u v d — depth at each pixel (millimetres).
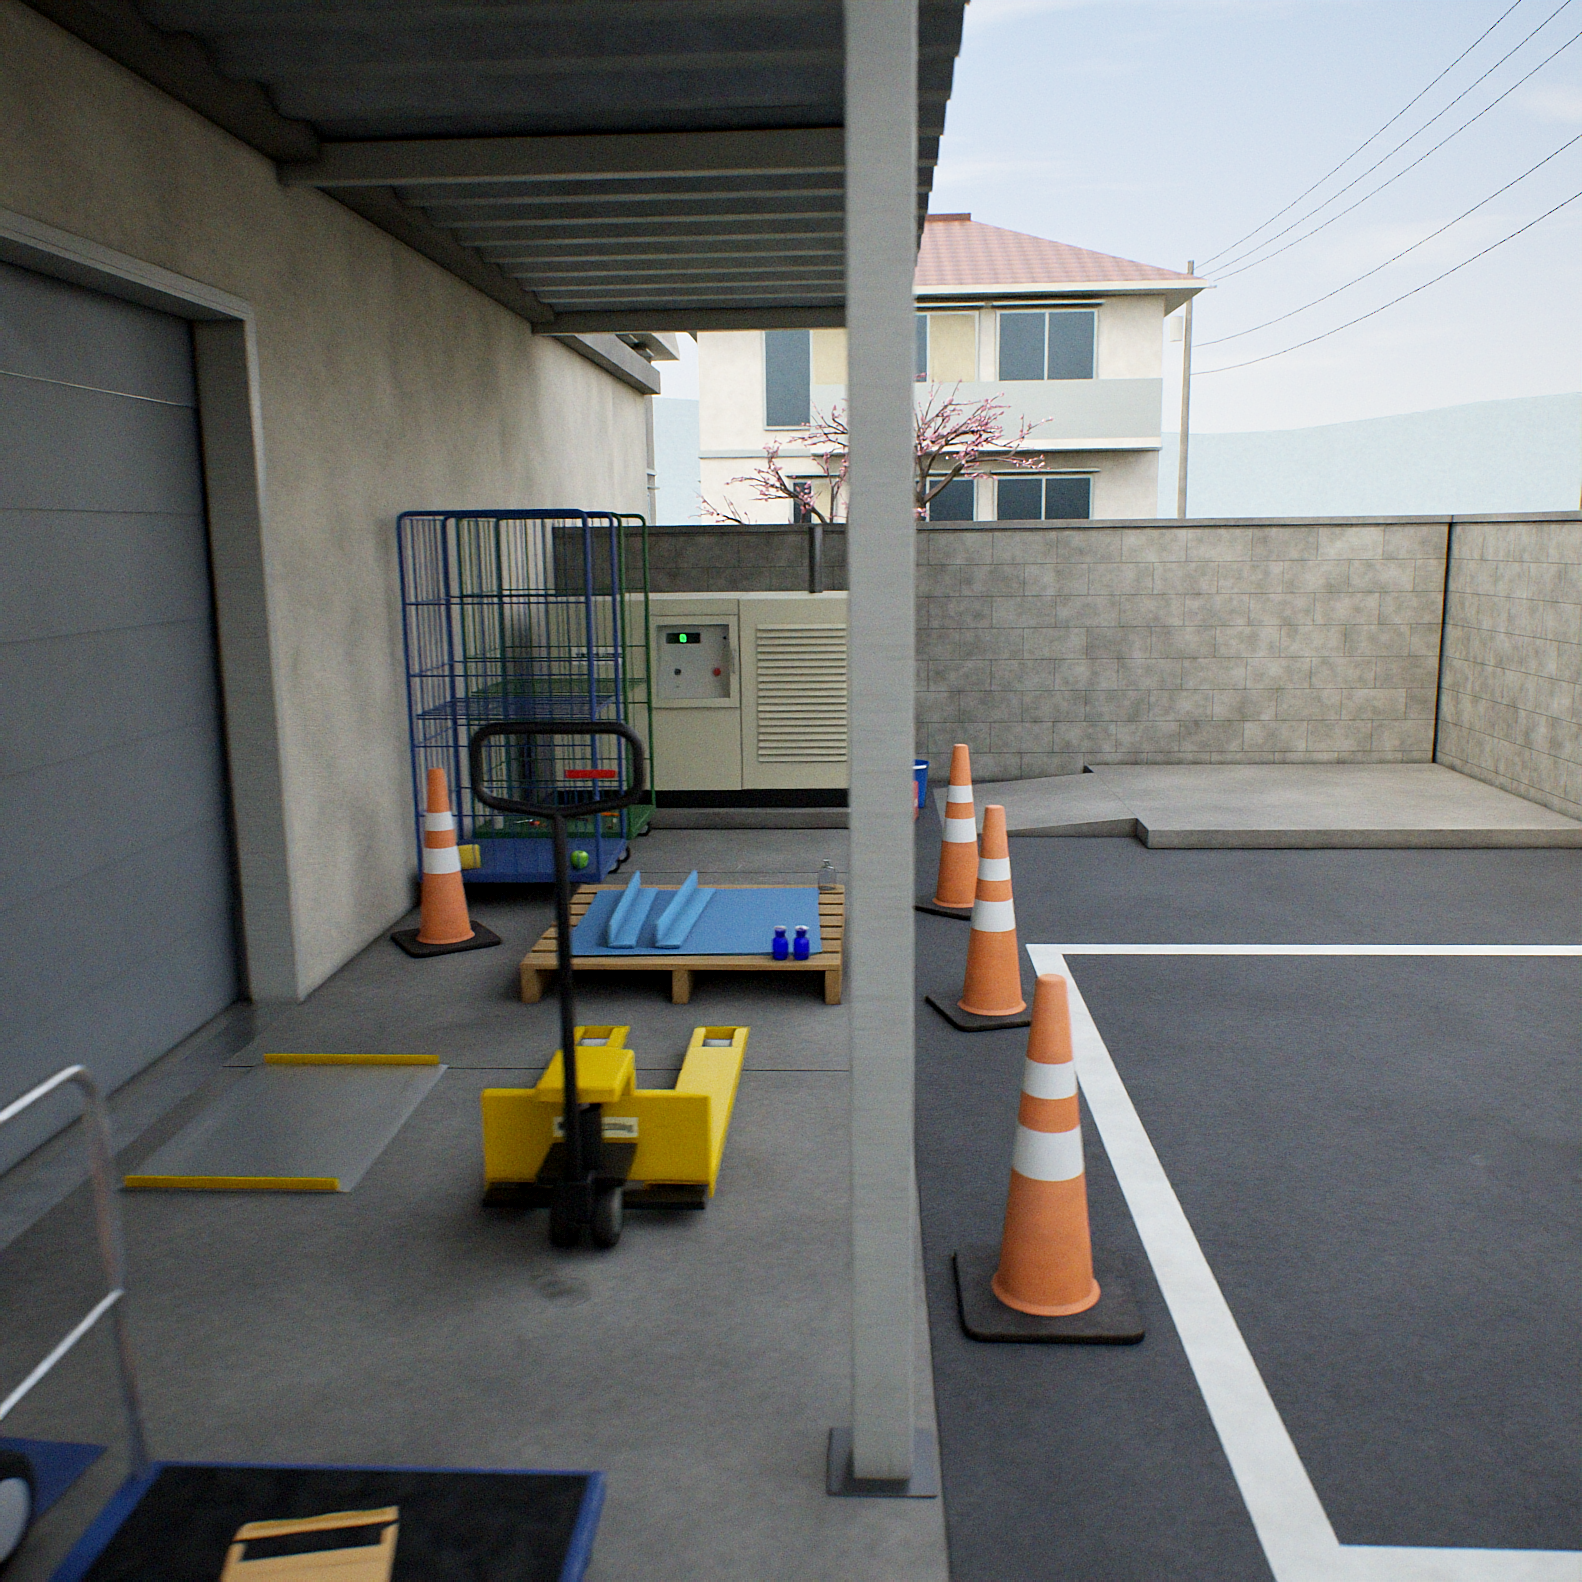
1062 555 8786
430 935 5522
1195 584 8776
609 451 10946
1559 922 5667
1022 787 8511
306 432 4985
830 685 7600
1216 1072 4155
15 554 3589
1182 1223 3254
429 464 6398
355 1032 4591
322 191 5140
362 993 4984
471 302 7095
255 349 4568
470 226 6020
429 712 6059
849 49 1979
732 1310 2916
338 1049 4440
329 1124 3857
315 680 5058
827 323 8283
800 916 5339
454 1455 2467
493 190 5482
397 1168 3595
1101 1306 2871
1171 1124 3797
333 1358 2764
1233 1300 2928
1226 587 8769
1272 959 5234
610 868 6263
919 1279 3027
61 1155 3698
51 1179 3559
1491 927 5610
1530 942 5402
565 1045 2990
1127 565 8776
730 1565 2195
